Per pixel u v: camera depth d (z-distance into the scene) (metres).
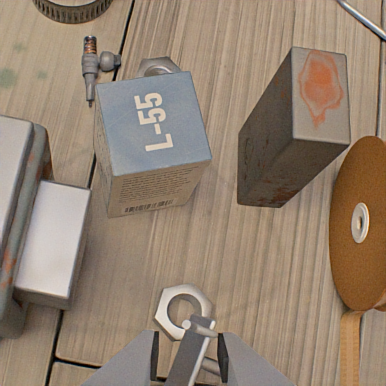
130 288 0.371
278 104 0.317
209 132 0.408
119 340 0.361
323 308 0.387
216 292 0.379
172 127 0.312
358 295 0.346
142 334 0.237
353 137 0.425
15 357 0.349
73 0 0.420
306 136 0.290
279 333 0.378
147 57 0.416
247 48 0.431
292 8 0.447
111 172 0.312
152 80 0.318
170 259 0.380
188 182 0.343
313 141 0.291
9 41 0.403
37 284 0.269
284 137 0.302
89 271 0.370
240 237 0.391
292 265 0.392
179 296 0.361
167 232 0.384
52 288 0.269
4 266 0.249
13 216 0.255
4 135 0.252
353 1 0.459
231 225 0.392
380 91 0.442
